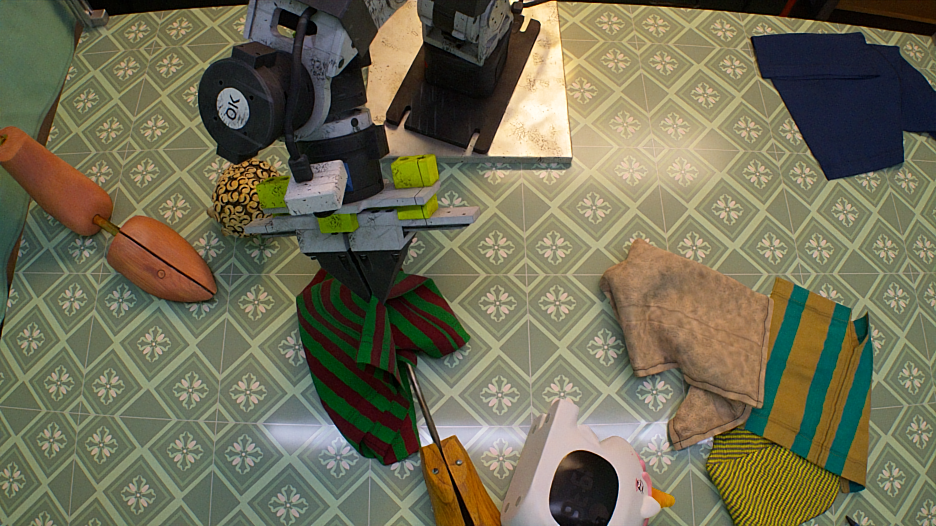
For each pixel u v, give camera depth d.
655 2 1.573
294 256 0.717
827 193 0.758
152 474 0.627
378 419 0.643
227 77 0.381
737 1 1.596
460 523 0.576
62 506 0.610
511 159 0.754
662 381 0.672
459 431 0.651
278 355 0.676
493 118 0.756
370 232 0.497
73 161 0.759
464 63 0.708
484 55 0.689
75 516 0.607
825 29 0.857
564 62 0.818
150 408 0.652
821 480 0.628
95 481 0.621
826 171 0.766
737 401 0.634
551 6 0.834
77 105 0.790
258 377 0.667
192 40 0.828
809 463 0.635
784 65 0.822
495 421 0.656
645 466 0.640
